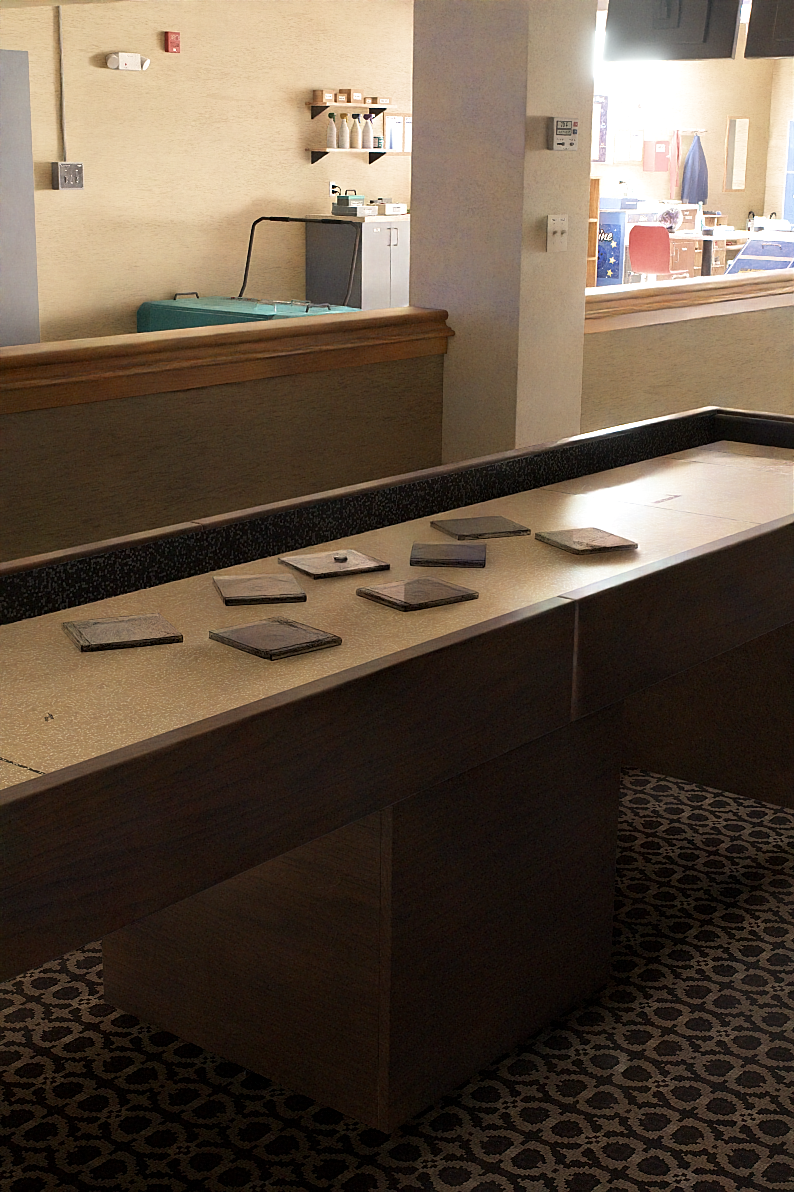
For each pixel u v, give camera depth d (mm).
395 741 2088
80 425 4267
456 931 2441
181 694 2098
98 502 4359
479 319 5299
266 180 12691
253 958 2499
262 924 2472
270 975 2483
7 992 2861
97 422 4310
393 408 5257
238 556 2888
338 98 12937
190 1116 2503
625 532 3026
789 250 11903
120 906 1755
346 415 5084
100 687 2121
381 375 5182
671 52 11423
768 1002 2863
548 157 5179
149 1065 2640
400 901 2315
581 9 5182
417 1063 2419
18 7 10302
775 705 3575
